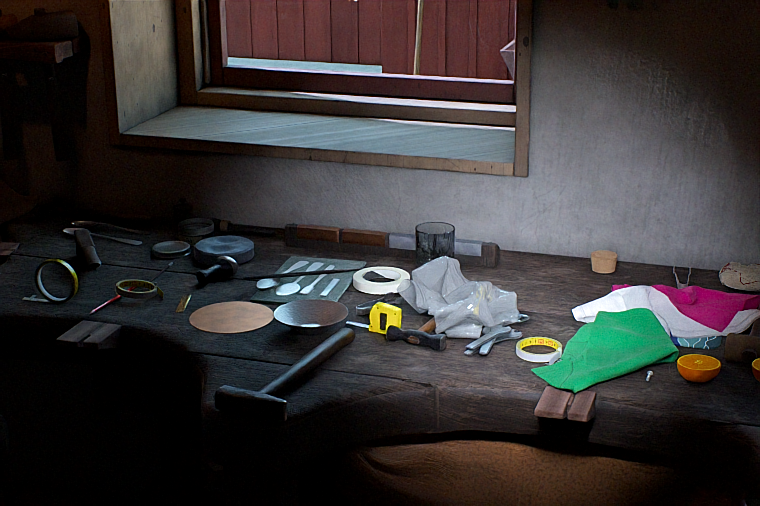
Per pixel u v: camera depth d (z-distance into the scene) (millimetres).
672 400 2154
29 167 3206
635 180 2739
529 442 2293
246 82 3369
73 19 2957
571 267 2764
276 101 3281
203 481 2985
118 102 3064
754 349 2255
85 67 3068
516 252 2858
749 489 2047
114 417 3367
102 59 3047
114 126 3080
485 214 2869
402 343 2387
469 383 2240
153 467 3378
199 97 3345
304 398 2172
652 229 2761
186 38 3304
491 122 3121
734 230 2707
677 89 2653
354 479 2223
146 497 2931
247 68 3356
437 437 2311
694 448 2113
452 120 3150
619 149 2729
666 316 2421
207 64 3362
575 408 2133
